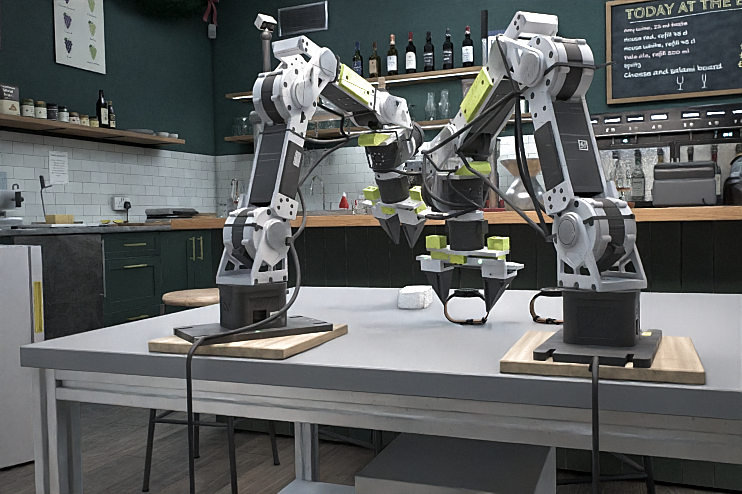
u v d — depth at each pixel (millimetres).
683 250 2315
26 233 3512
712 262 2282
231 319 1009
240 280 1007
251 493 2393
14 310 2676
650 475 1827
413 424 848
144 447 2909
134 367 982
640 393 744
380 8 5323
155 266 4416
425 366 855
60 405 1059
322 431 2255
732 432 723
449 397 820
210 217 2873
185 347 965
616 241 843
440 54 5146
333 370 872
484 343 1001
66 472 1069
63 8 4518
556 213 895
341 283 2836
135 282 4265
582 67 900
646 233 2360
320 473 2568
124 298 4180
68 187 4551
